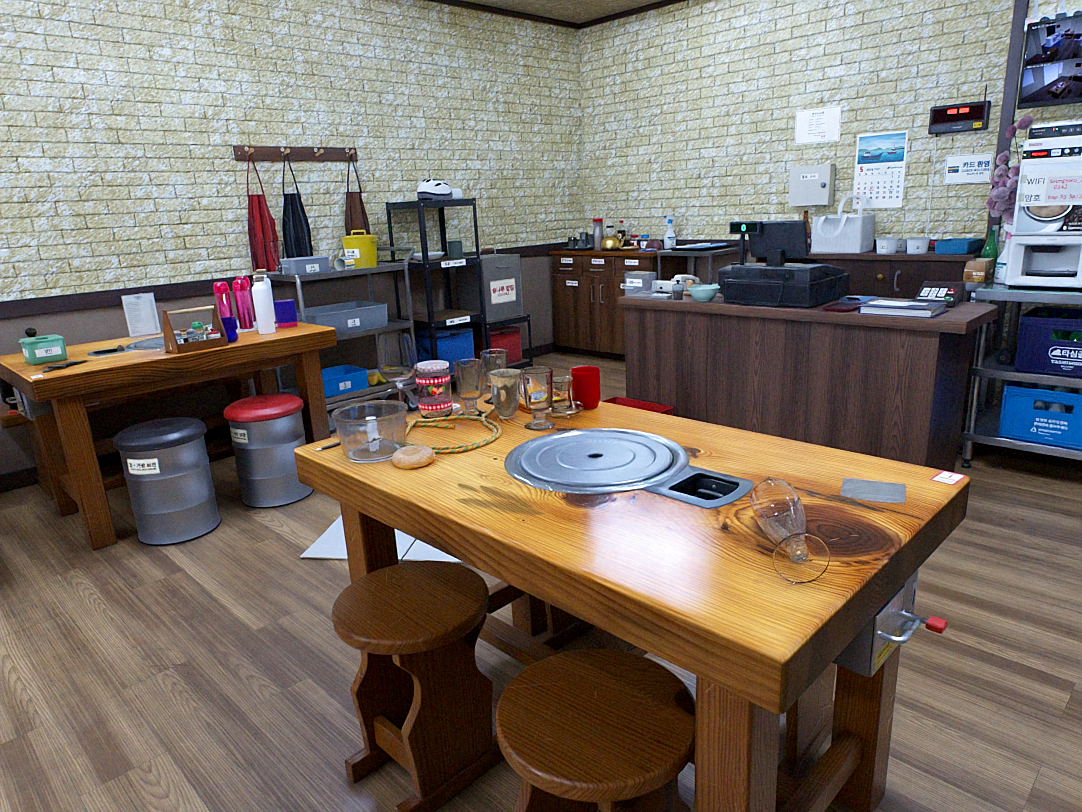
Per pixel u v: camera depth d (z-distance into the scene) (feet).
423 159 16.084
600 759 3.467
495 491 4.380
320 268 13.066
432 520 4.220
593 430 5.386
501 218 17.952
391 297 16.058
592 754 3.501
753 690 2.829
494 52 16.968
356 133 14.811
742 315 10.437
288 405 10.200
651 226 18.624
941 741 5.397
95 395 9.054
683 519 3.873
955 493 4.060
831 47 14.531
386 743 5.227
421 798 4.907
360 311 13.748
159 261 12.579
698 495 4.295
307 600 7.815
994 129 12.928
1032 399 9.720
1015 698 5.805
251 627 7.355
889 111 14.059
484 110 17.049
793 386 10.211
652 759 3.451
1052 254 9.603
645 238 18.823
